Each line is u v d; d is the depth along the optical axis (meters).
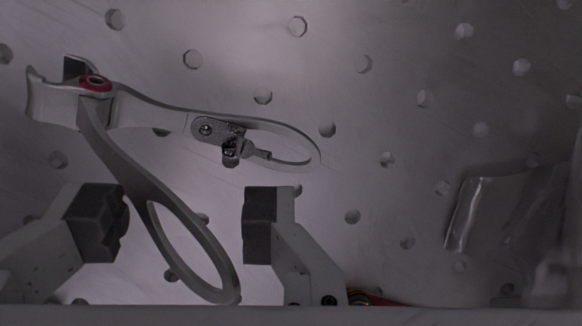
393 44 0.274
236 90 0.272
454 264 0.345
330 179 0.298
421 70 0.281
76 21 0.250
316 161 0.173
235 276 0.104
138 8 0.252
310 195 0.300
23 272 0.100
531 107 0.298
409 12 0.269
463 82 0.287
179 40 0.259
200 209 0.294
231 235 0.302
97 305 0.078
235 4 0.257
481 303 0.344
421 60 0.279
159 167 0.282
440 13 0.272
